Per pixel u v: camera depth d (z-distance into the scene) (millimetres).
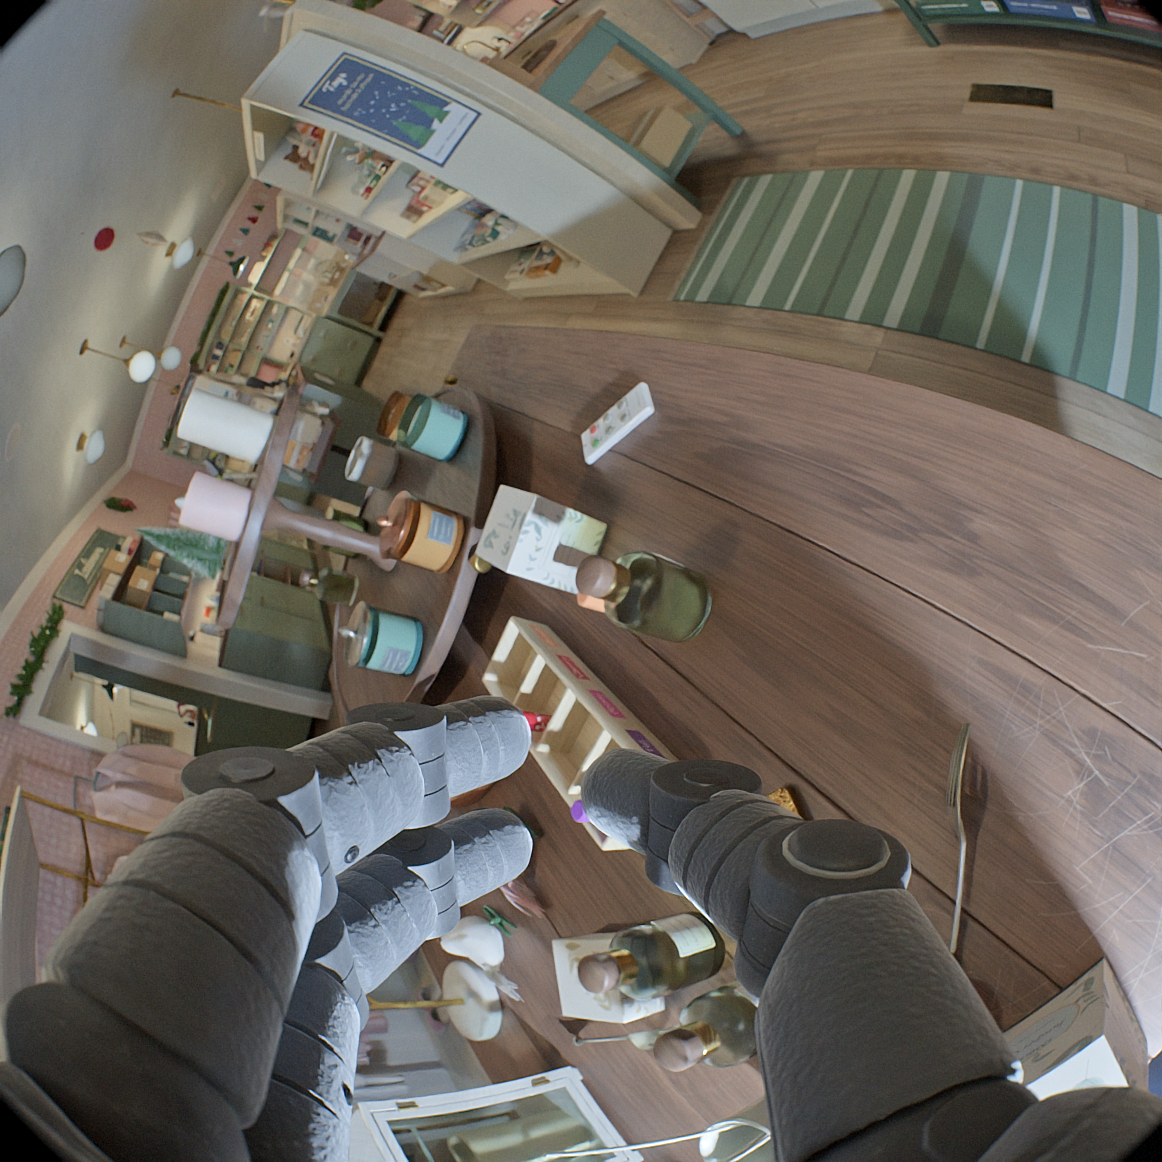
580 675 552
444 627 715
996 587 300
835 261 1399
